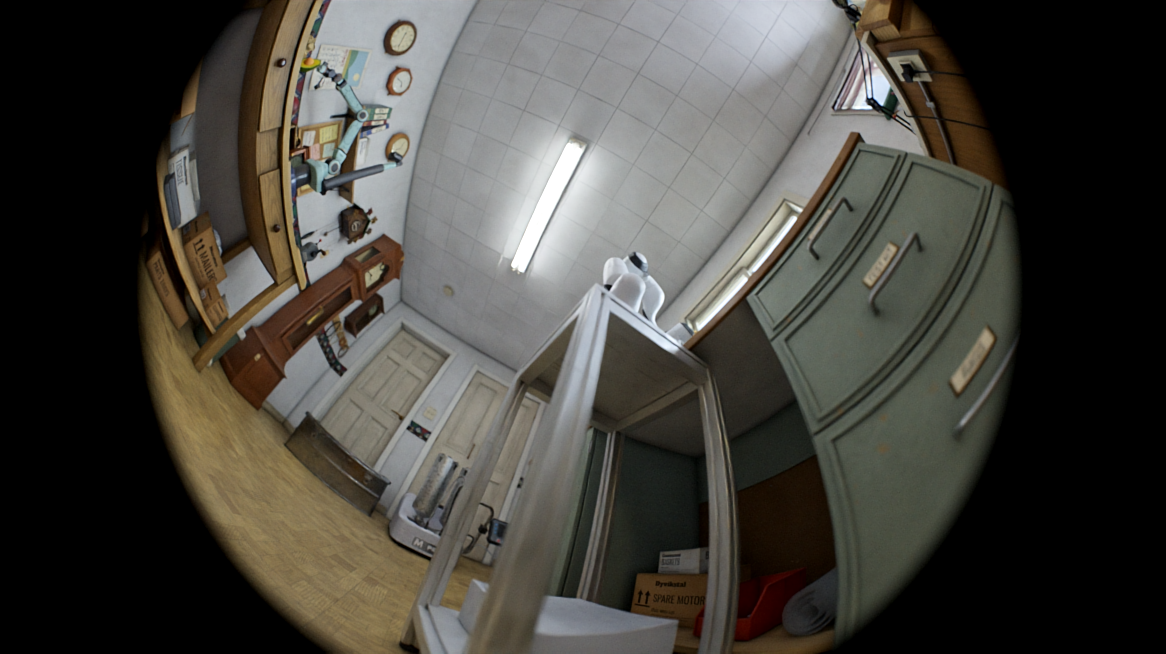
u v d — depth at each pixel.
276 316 0.905
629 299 0.818
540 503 0.175
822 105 0.922
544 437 0.253
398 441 1.733
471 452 2.057
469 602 0.165
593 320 0.418
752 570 0.321
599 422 0.697
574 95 1.437
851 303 0.228
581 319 0.442
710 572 0.189
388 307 2.644
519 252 2.074
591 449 0.786
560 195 1.826
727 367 0.612
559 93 1.443
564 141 1.630
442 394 2.357
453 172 1.883
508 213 2.003
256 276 0.682
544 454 0.222
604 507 0.495
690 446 0.869
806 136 1.088
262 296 0.499
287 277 0.634
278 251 0.532
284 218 0.517
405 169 1.809
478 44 1.262
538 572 0.121
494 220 2.058
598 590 0.301
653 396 0.642
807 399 0.241
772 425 0.674
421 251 2.394
